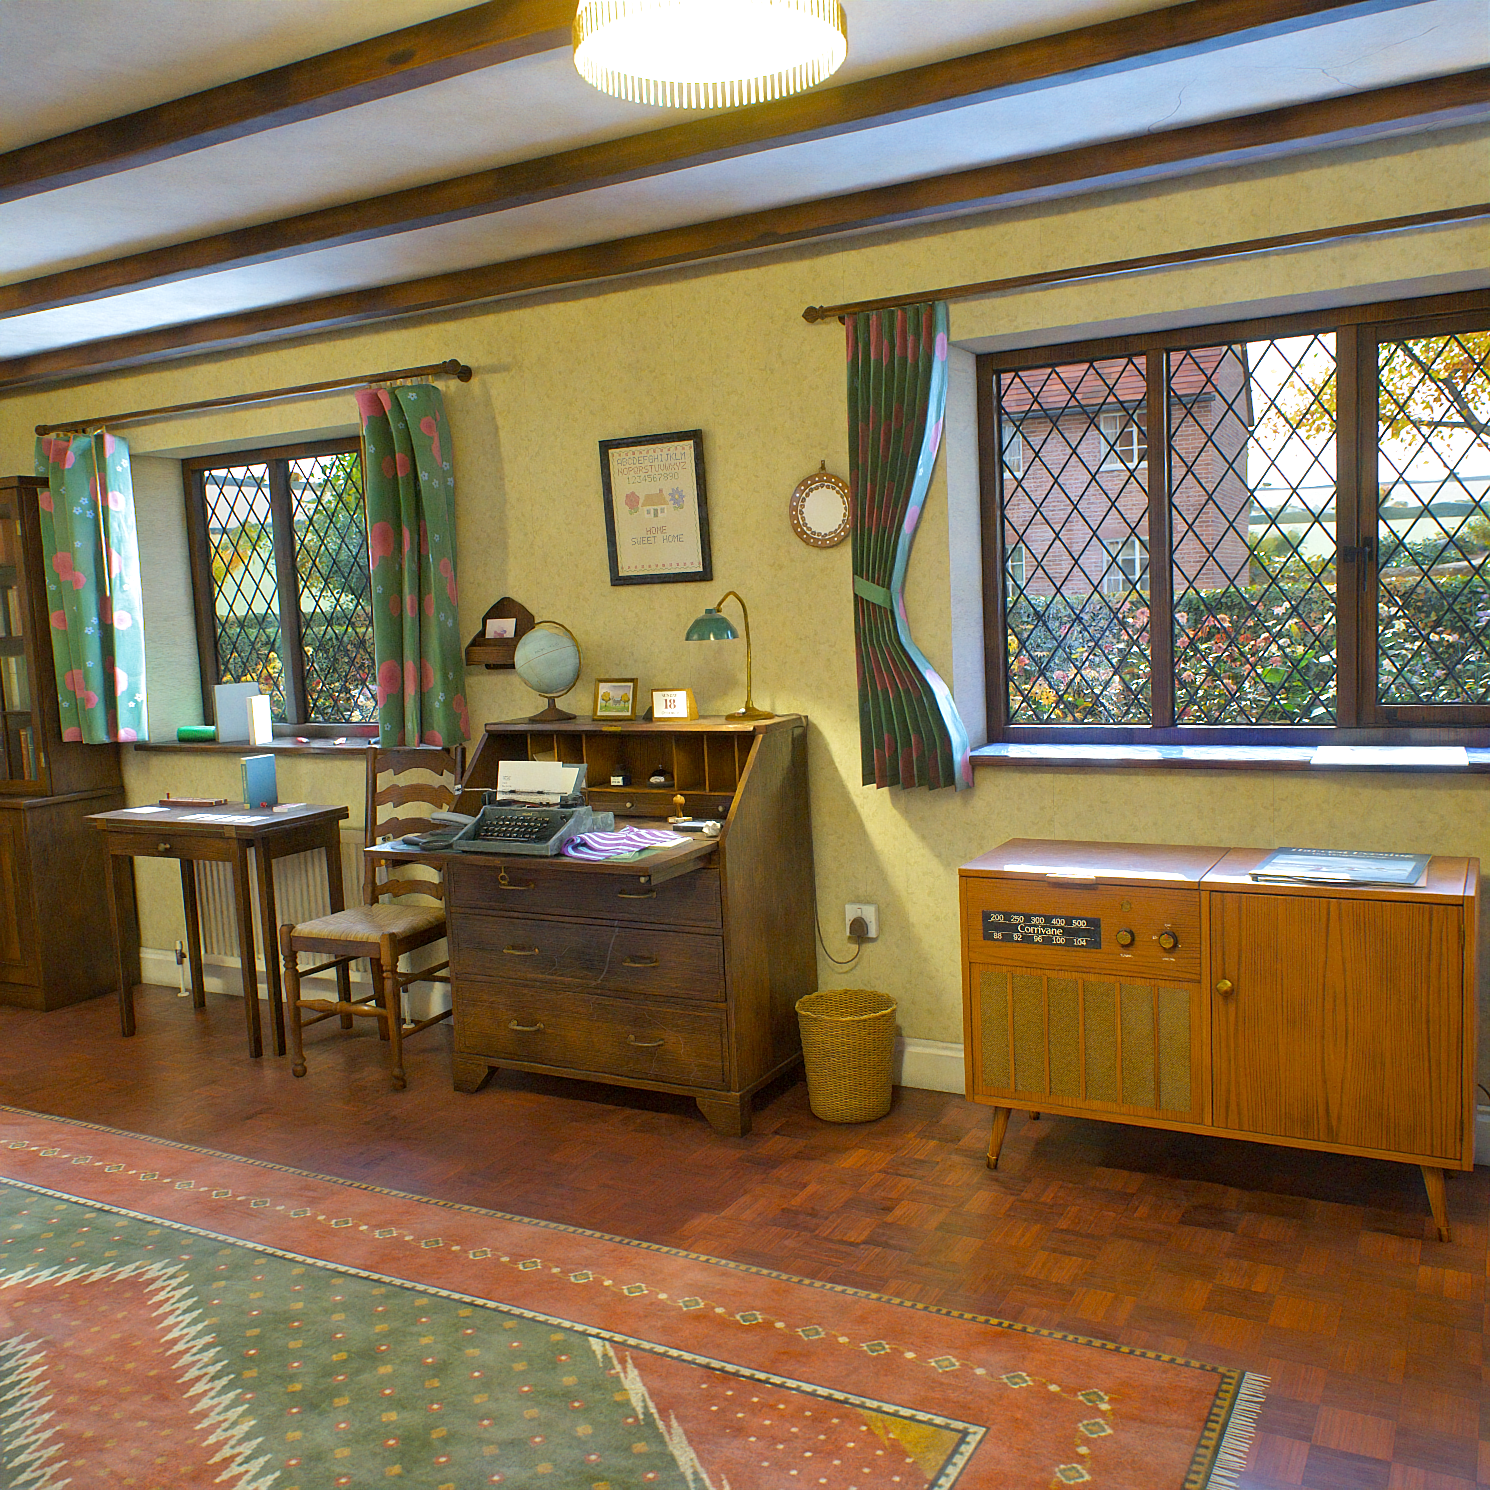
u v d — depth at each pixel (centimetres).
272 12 214.5
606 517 409.3
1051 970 313.3
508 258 372.0
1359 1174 315.9
